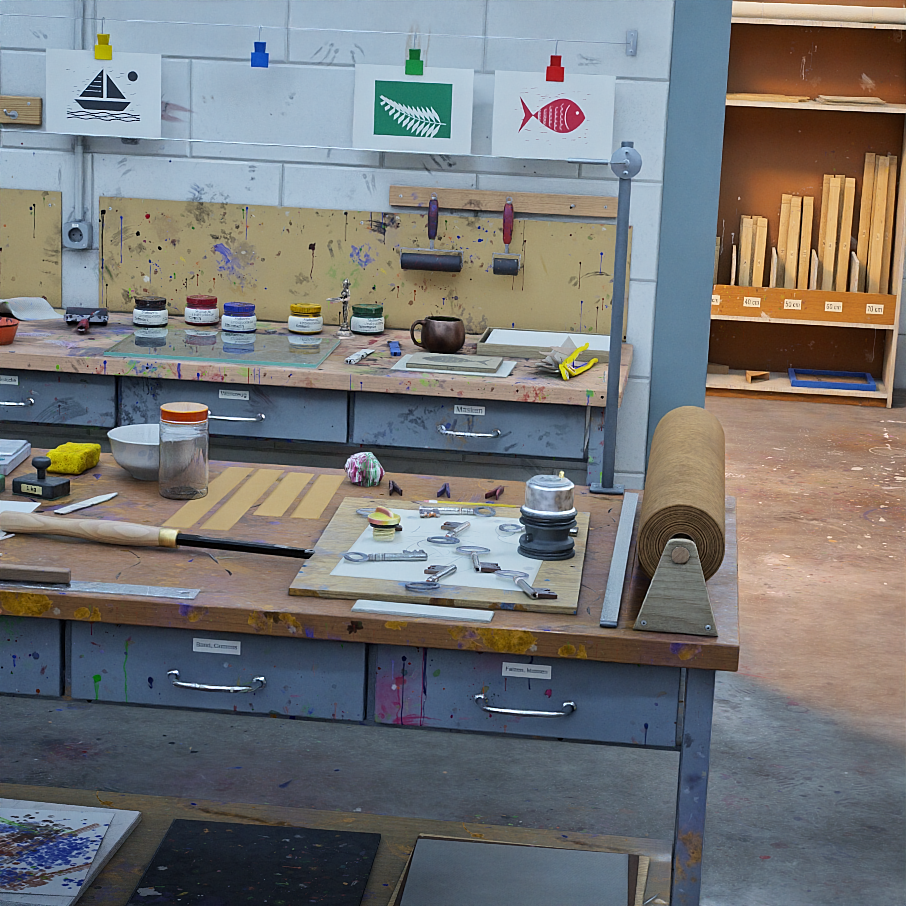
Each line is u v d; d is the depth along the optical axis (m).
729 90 9.336
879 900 4.216
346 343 5.257
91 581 3.130
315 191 5.447
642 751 4.969
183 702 3.122
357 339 5.320
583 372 5.003
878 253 9.273
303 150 5.428
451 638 3.006
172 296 5.548
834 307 9.104
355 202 5.441
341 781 4.709
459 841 3.846
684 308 5.393
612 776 4.806
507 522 3.515
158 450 3.700
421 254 5.379
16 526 3.356
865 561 6.700
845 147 9.326
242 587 3.131
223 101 5.427
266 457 5.614
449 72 5.271
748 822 4.577
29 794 4.026
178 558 3.269
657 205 5.347
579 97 5.245
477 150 5.374
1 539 3.328
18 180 5.538
